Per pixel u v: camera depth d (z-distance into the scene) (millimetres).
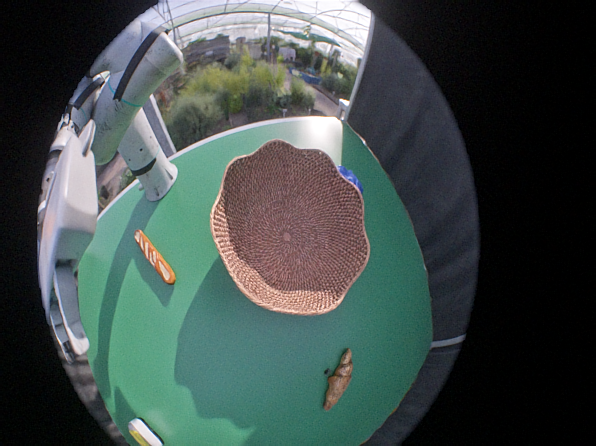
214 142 504
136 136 231
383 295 317
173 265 351
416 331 247
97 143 79
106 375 176
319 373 264
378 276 337
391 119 319
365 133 529
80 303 256
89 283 304
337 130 560
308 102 2008
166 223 391
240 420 220
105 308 286
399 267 341
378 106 356
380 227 390
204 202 411
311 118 585
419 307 279
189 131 1700
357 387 231
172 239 375
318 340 294
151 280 335
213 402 237
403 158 356
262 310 321
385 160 459
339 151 500
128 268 343
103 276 325
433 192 227
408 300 298
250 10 1399
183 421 197
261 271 350
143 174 326
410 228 393
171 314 310
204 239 375
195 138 1777
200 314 315
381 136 428
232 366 276
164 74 94
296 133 524
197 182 437
